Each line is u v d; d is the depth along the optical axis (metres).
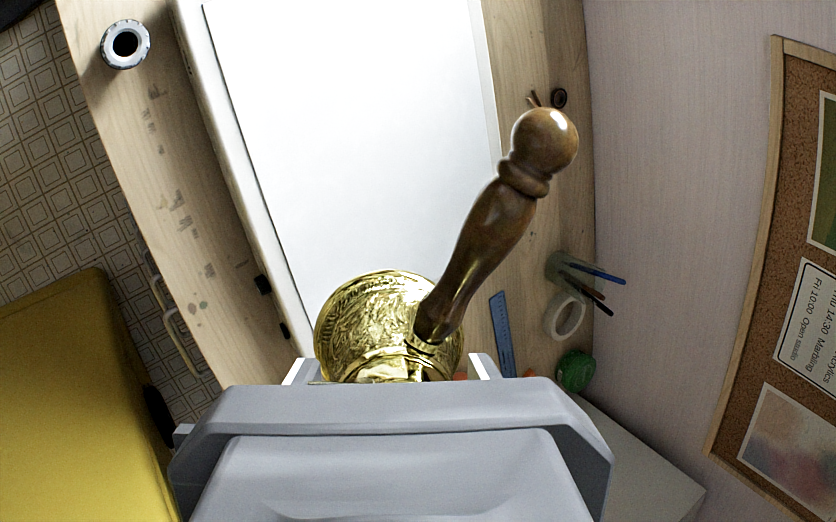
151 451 0.889
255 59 0.495
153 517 0.670
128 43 0.472
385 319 0.246
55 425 0.825
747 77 0.588
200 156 0.568
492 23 0.698
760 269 0.690
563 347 1.116
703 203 0.763
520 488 0.105
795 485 0.749
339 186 0.606
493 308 0.932
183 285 0.618
